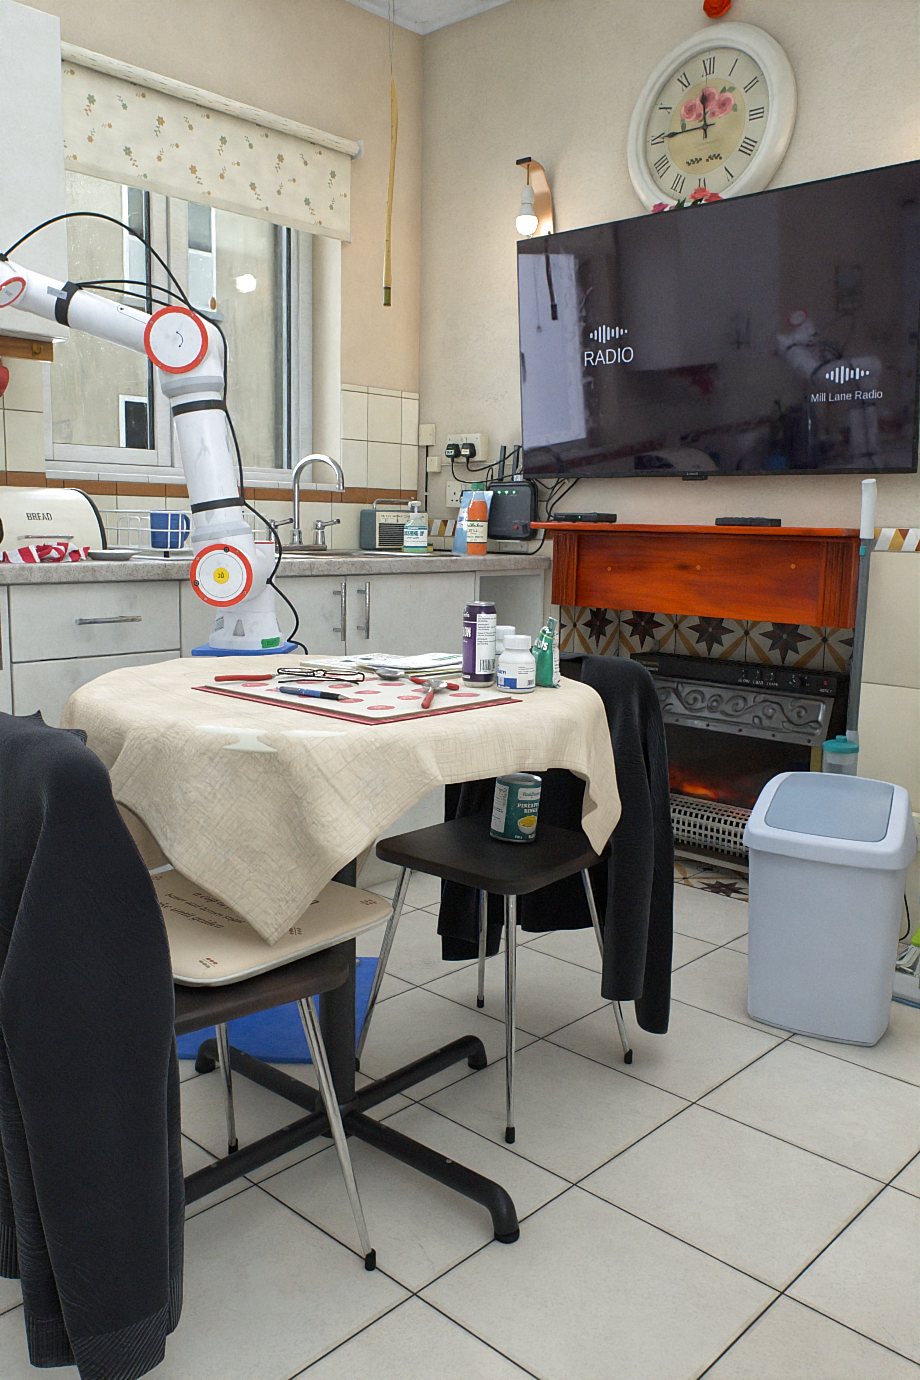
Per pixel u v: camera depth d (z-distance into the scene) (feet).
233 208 10.353
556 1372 4.497
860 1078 6.954
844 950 7.270
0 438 9.081
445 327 12.078
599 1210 5.563
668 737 11.737
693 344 9.638
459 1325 4.755
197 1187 5.351
